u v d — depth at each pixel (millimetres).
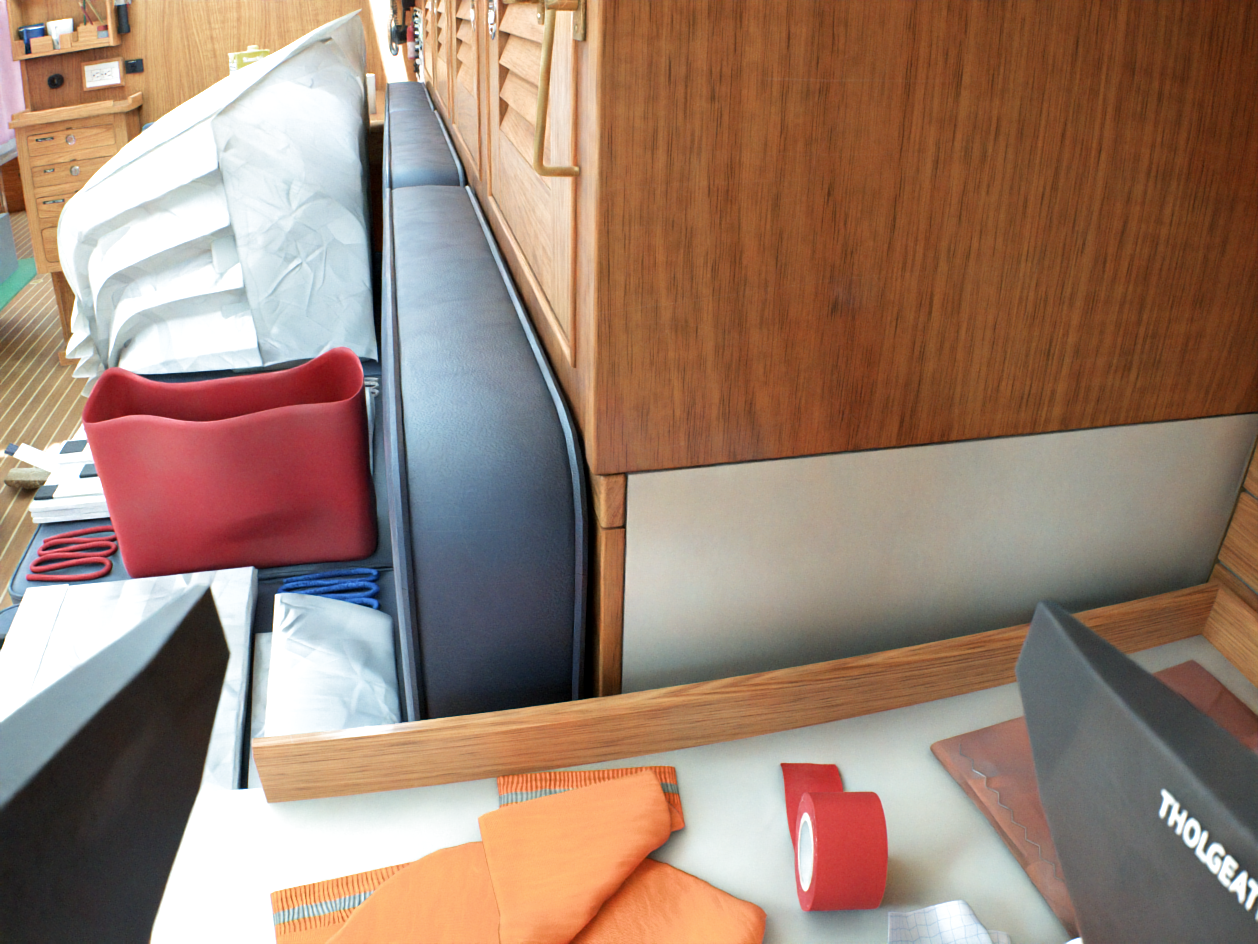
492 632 438
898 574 480
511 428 436
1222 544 545
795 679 452
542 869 373
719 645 472
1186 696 469
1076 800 83
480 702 458
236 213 1423
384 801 417
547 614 442
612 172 345
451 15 1090
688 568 444
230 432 932
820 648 491
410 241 718
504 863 375
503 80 658
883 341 409
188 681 87
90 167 2525
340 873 378
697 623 462
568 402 479
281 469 982
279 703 782
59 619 893
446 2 1155
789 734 464
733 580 454
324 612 915
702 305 381
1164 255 425
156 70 2592
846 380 414
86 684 75
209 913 352
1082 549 509
